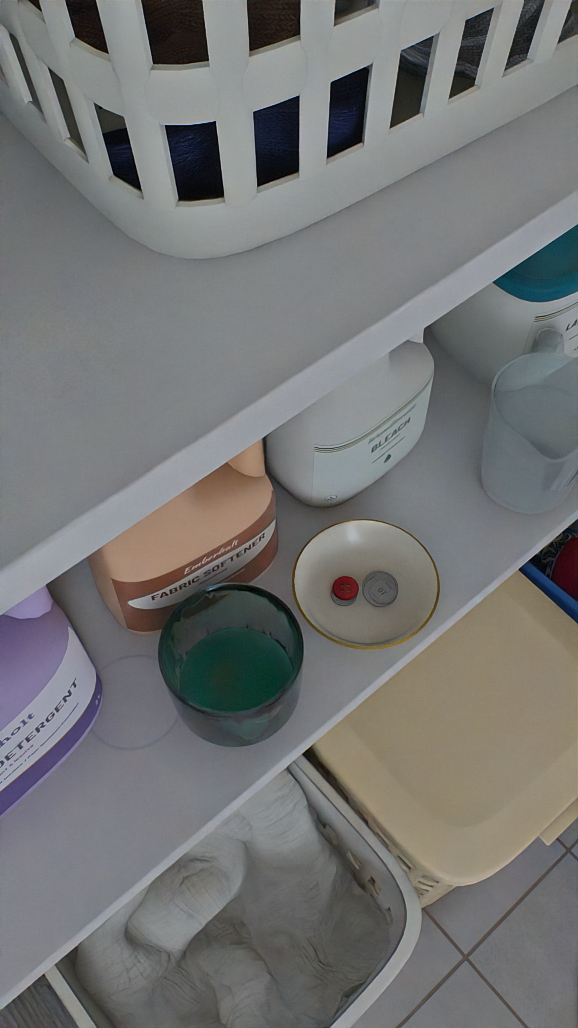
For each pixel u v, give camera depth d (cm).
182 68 21.8
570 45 30.1
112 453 23.9
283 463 61.1
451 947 142.8
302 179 26.4
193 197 29.1
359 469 60.5
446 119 28.7
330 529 60.0
